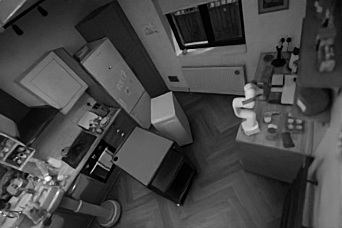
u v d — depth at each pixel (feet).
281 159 5.302
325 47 2.886
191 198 7.861
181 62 10.218
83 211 7.151
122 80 9.210
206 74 9.684
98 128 8.993
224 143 8.801
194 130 10.096
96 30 8.172
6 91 6.859
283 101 5.381
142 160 6.076
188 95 12.091
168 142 6.070
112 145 9.586
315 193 3.515
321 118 3.443
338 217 2.167
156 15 8.221
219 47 8.718
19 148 7.125
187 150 9.494
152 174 5.563
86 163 8.249
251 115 4.848
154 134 6.579
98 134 8.886
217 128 9.513
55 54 7.263
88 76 7.798
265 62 6.960
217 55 8.533
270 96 5.737
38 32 7.458
